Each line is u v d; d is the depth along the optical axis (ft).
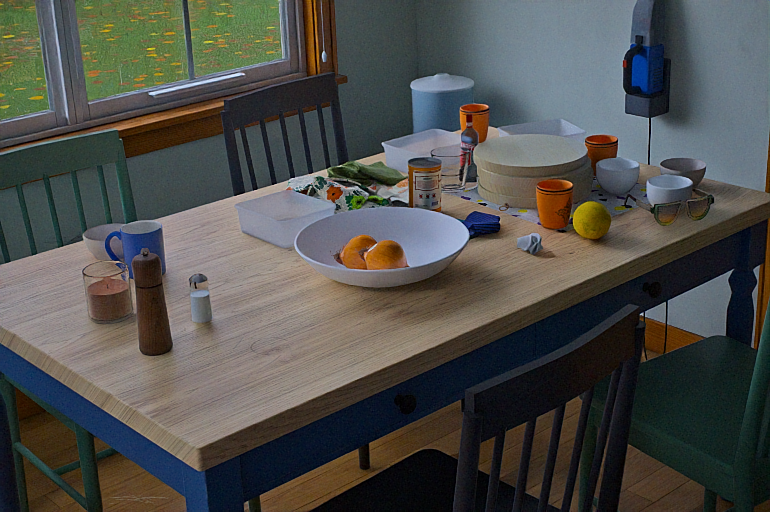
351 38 12.986
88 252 8.391
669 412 8.034
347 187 8.942
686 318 11.870
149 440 6.556
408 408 6.842
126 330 7.187
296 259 8.119
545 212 8.395
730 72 10.779
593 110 12.030
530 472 10.271
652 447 7.973
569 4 11.897
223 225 8.783
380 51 13.295
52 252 8.419
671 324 12.027
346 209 8.884
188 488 6.207
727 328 9.258
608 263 7.841
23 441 11.090
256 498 9.559
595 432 8.444
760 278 11.053
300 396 6.346
